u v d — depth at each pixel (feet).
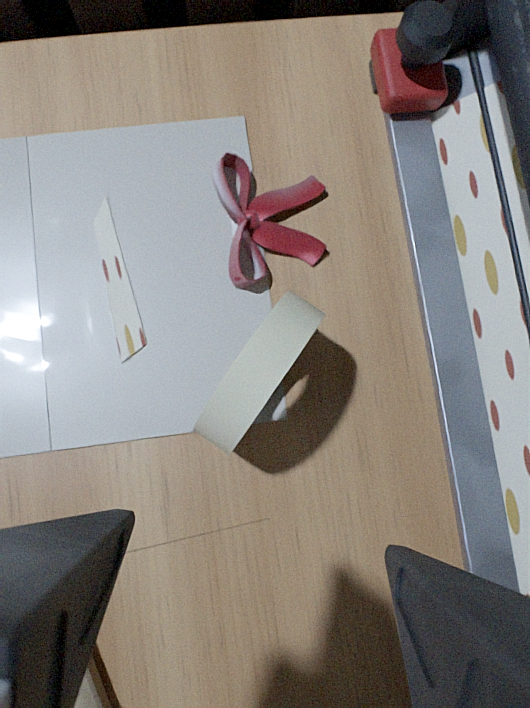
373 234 0.973
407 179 0.933
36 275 0.915
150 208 0.946
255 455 0.903
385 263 0.967
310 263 0.950
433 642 0.277
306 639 0.868
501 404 0.881
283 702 0.852
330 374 0.932
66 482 0.876
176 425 0.896
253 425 0.910
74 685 0.253
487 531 0.857
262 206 0.941
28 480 0.872
